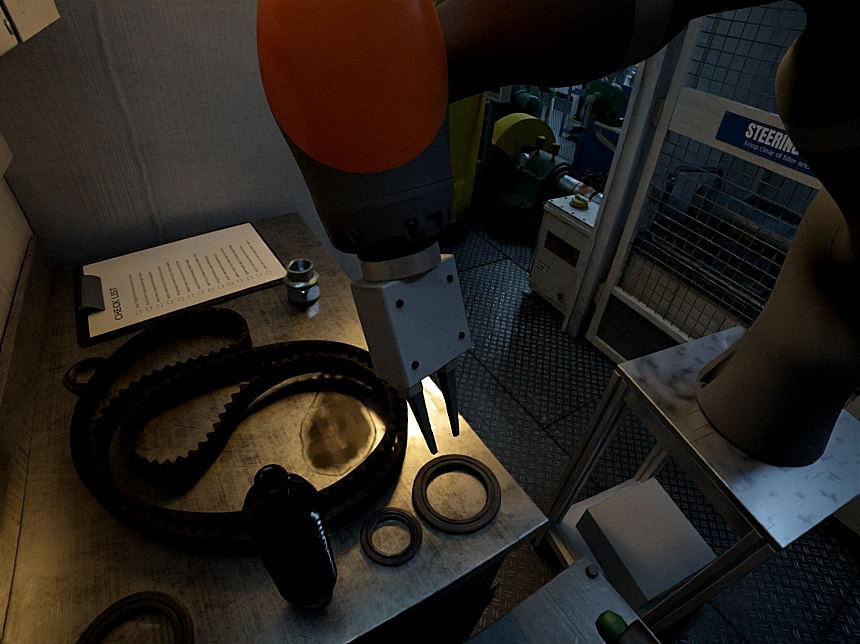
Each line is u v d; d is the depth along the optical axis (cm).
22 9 31.3
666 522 103.2
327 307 64.4
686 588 68.3
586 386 174.5
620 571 96.0
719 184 156.4
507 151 273.3
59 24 53.8
